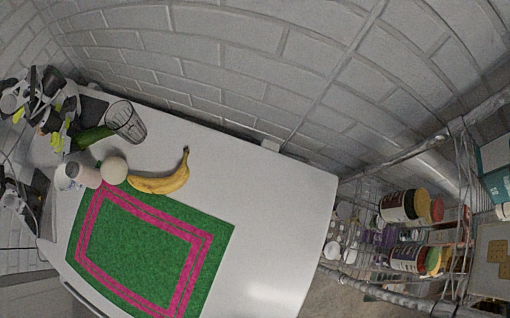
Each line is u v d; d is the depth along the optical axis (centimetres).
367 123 37.3
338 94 33.7
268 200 42.4
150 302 31.2
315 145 55.9
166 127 45.6
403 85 24.3
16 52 18.2
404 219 35.3
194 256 36.4
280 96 41.4
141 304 30.6
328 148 54.4
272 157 45.8
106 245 34.0
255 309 33.9
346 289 109.2
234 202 41.5
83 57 47.3
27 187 27.2
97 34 34.3
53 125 26.8
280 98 42.0
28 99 16.6
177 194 40.7
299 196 43.4
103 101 46.1
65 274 28.3
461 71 12.7
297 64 31.6
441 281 107.5
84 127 42.8
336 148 53.4
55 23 26.7
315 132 49.4
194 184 41.8
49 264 52.8
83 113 44.2
